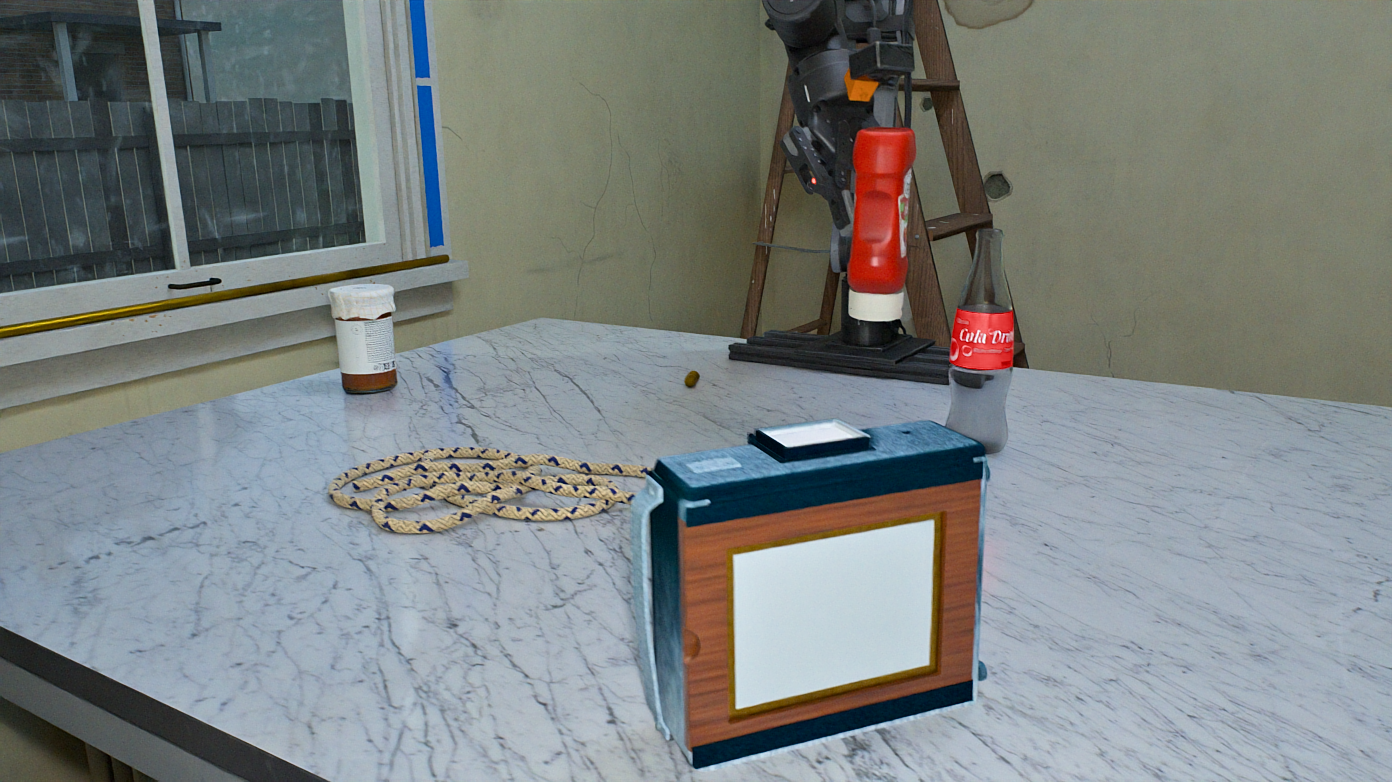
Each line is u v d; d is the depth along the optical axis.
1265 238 2.432
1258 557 0.772
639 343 1.548
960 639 0.577
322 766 0.546
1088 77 2.558
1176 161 2.496
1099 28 2.522
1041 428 1.094
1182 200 2.507
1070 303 2.697
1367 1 2.235
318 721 0.587
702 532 0.505
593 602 0.724
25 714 1.510
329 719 0.589
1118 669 0.623
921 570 0.562
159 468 1.030
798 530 0.524
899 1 1.264
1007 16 2.627
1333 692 0.593
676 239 2.767
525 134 2.242
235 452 1.075
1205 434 1.062
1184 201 2.505
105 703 0.650
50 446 1.109
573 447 1.066
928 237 2.165
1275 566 0.756
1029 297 2.749
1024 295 2.755
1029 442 1.049
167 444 1.107
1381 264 2.324
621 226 2.561
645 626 0.539
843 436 0.559
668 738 0.556
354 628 0.695
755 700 0.542
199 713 0.598
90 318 1.486
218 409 1.239
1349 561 0.762
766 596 0.530
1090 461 0.989
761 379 1.322
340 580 0.768
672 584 0.526
